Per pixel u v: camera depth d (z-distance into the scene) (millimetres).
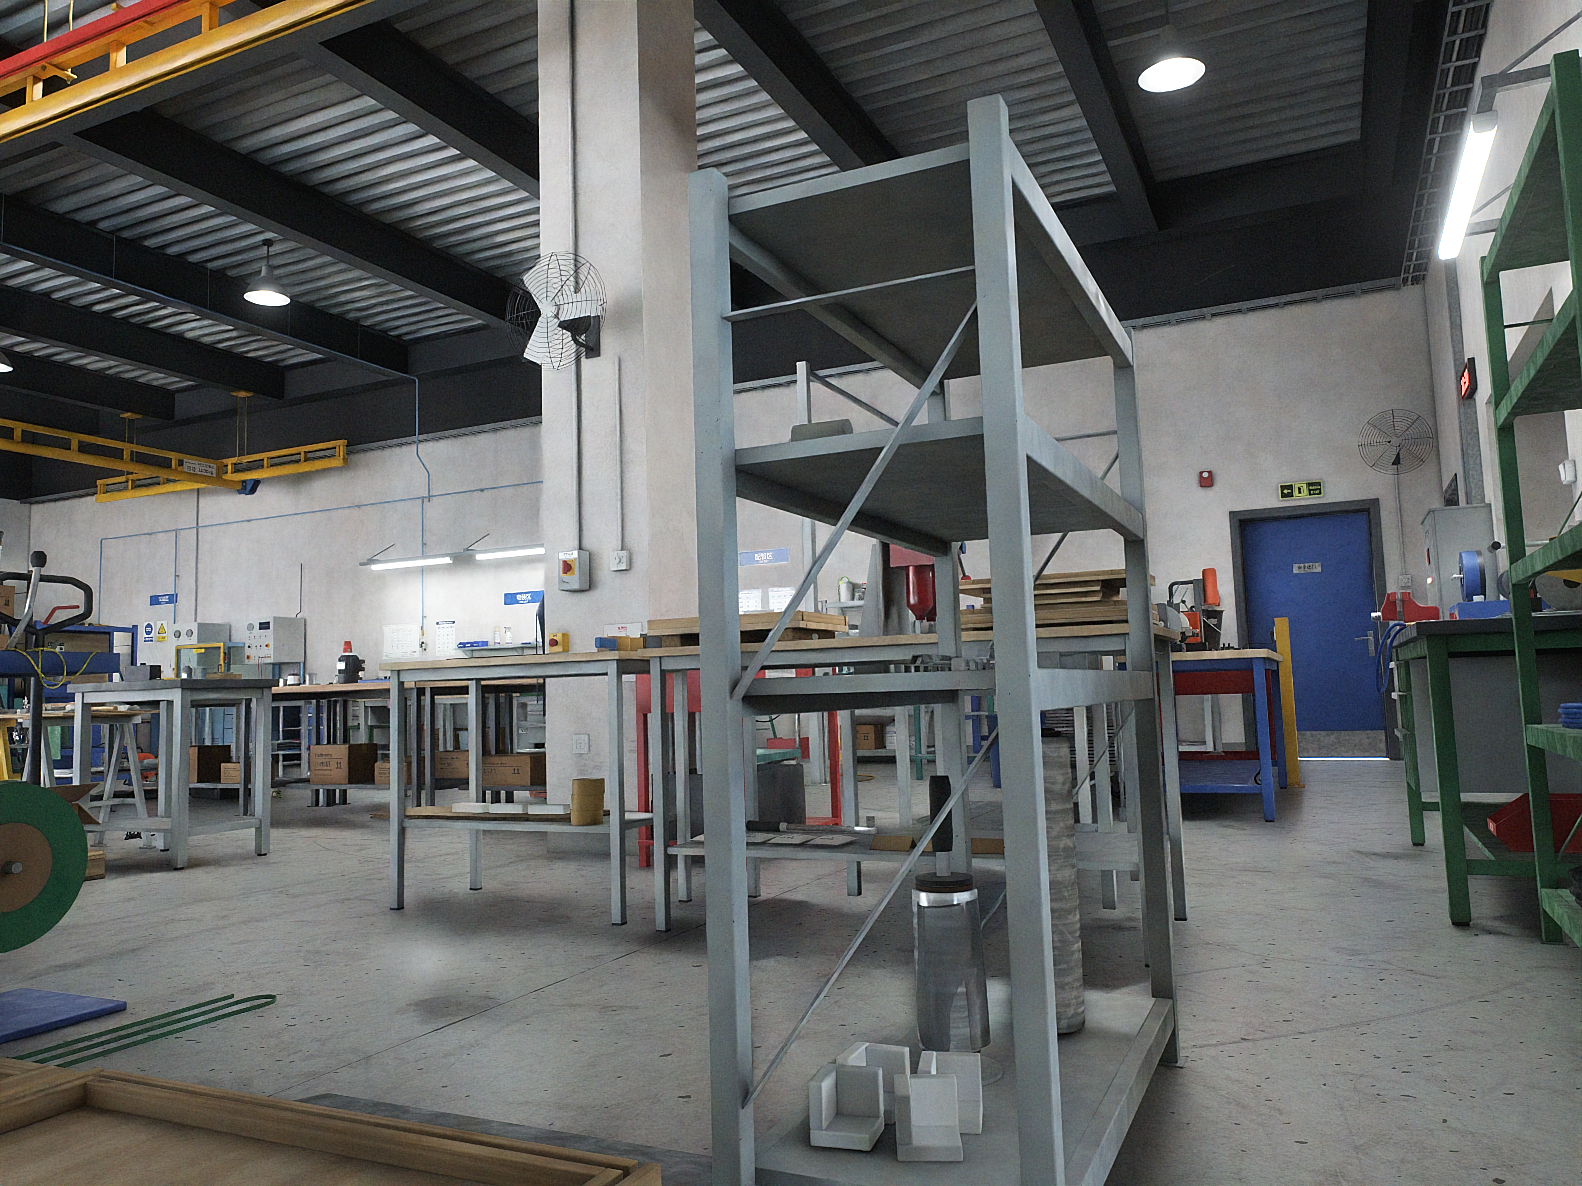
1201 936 3172
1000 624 1297
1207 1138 1769
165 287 11406
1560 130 2112
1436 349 9176
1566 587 3353
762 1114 1928
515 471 13733
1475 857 4387
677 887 4259
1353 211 9970
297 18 4872
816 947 3183
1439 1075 2016
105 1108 1483
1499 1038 2209
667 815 3496
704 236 1507
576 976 2933
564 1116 1947
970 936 1735
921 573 4046
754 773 4038
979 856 3088
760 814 4792
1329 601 10003
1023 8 7686
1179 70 7442
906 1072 1604
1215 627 6737
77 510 17281
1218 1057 2149
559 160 5633
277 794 9188
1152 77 7650
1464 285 7350
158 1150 1340
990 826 5840
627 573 5281
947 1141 1431
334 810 7900
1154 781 2160
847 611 11741
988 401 1323
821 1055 2233
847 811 3994
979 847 3146
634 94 5467
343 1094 2092
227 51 5154
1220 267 10413
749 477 1562
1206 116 9325
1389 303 9794
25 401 16024
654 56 5620
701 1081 2103
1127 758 4139
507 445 13815
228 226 10920
